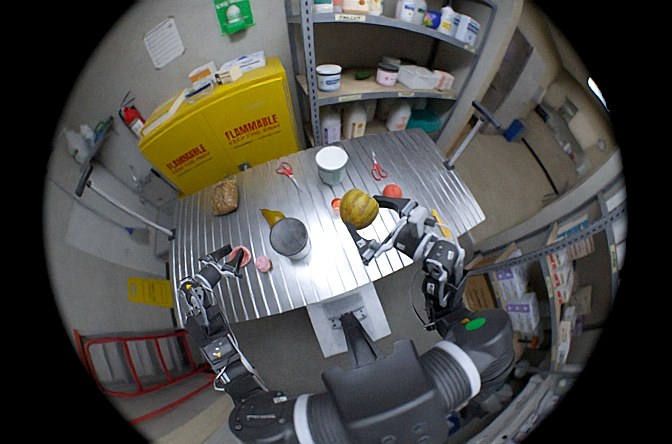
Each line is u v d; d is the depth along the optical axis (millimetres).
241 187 745
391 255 618
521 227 759
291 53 702
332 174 662
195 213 689
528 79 838
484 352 101
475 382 80
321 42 700
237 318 521
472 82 735
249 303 539
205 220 684
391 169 784
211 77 541
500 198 1596
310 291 566
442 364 117
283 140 867
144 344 443
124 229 706
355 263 608
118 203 297
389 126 1195
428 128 1183
